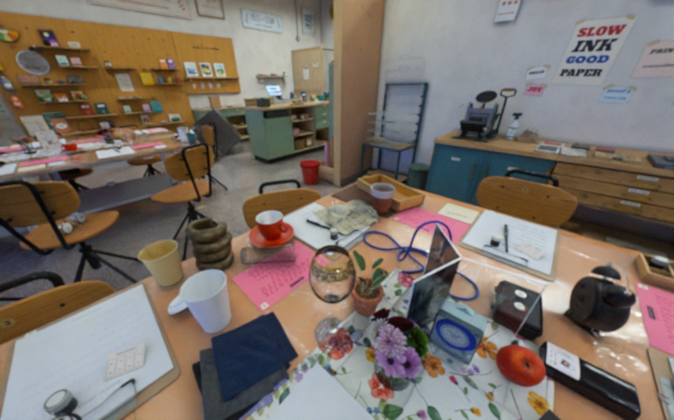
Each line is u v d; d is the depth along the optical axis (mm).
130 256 1931
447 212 976
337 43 2399
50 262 1880
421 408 393
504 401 399
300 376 438
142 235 2201
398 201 953
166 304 589
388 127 3075
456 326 422
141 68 4204
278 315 556
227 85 5324
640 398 401
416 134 2908
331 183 3270
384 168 3410
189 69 4698
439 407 394
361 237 823
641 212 1503
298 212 988
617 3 1617
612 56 1705
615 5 1625
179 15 4368
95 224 1422
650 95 1654
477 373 438
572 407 392
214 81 5109
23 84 3262
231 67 5262
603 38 1705
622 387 389
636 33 1607
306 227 884
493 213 955
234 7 4975
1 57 3172
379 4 2577
